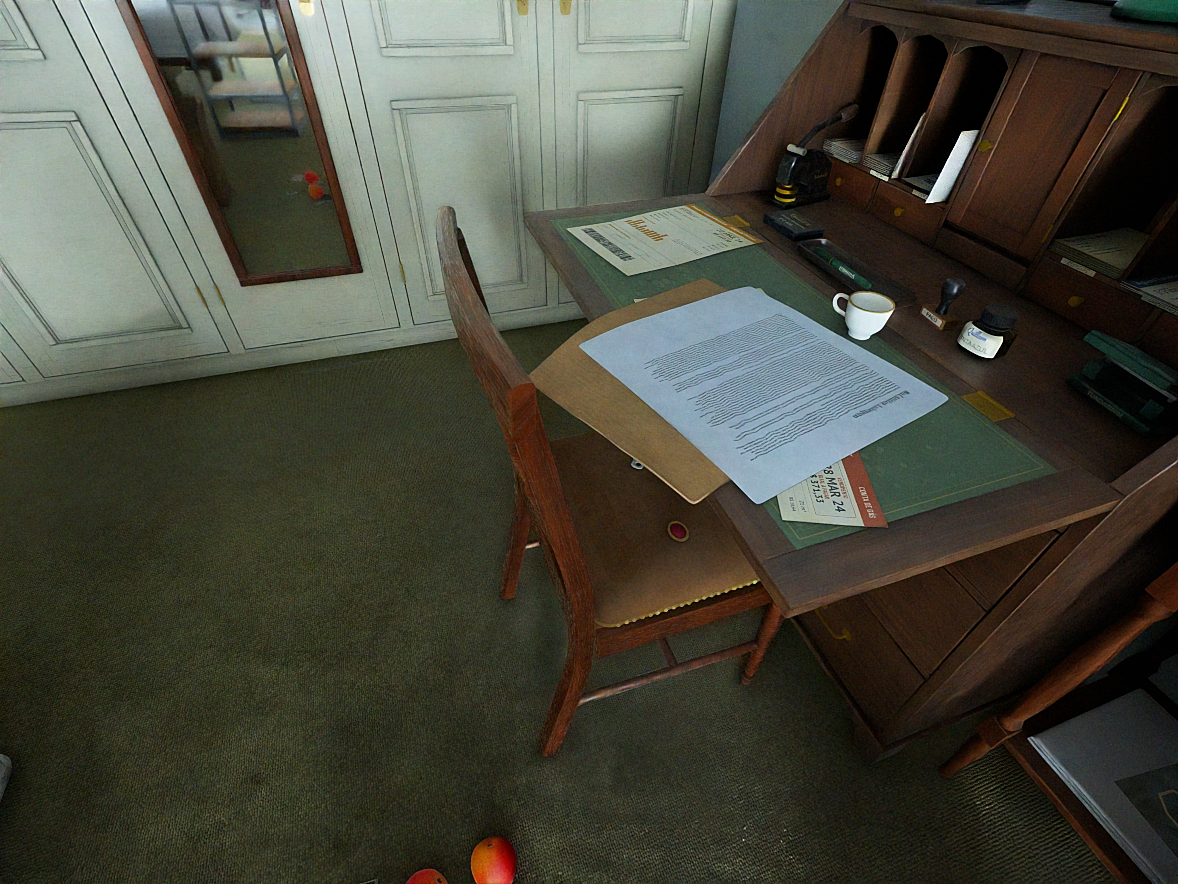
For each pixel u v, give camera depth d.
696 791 1.060
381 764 1.079
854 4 1.045
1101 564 0.724
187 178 1.553
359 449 1.707
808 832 1.018
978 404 0.694
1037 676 1.101
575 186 1.919
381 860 0.972
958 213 0.974
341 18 1.448
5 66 1.316
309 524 1.494
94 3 1.298
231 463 1.650
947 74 0.951
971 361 0.765
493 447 1.730
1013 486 0.594
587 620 0.806
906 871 0.982
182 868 0.959
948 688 0.904
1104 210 0.846
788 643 1.282
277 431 1.756
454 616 1.308
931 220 1.024
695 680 1.213
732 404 0.674
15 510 1.504
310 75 1.499
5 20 1.271
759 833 1.015
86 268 1.607
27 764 1.069
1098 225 0.863
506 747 1.106
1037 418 0.678
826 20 1.431
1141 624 0.714
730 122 1.886
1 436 1.707
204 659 1.220
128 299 1.689
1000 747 1.135
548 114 1.749
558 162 1.850
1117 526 0.641
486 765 1.082
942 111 0.993
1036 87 0.830
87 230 1.552
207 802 1.029
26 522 1.476
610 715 1.155
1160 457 0.577
